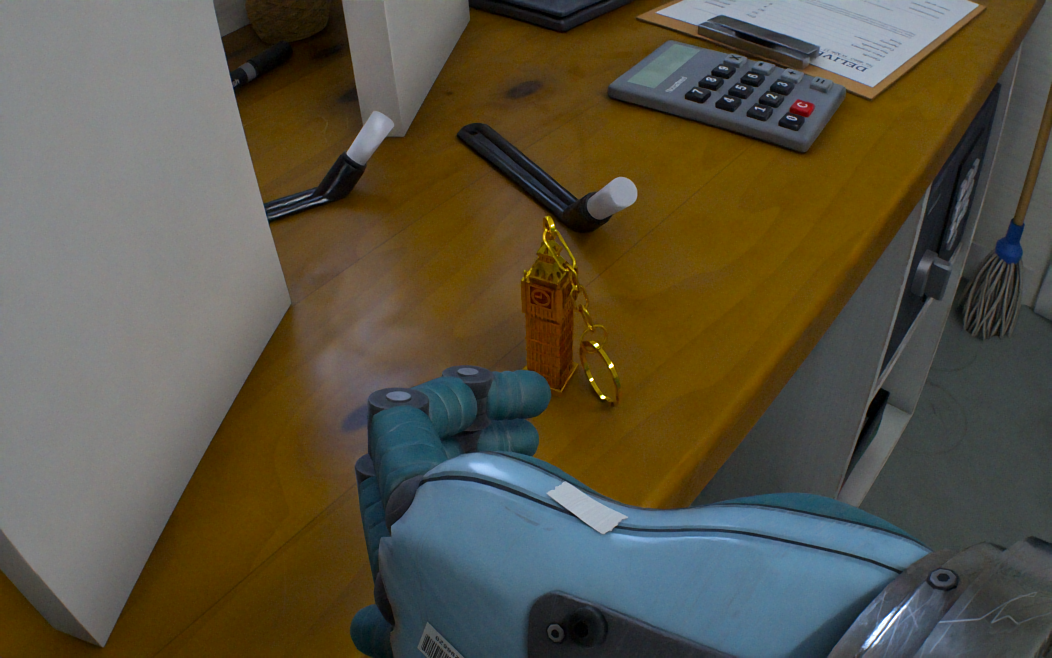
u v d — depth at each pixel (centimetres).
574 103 58.8
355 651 29.5
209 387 36.8
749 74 57.9
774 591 10.1
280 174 54.2
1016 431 146.0
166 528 33.8
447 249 46.9
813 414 90.8
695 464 35.7
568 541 11.9
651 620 10.7
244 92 64.5
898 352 98.9
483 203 50.0
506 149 53.6
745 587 10.3
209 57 33.3
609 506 12.4
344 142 56.7
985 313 160.7
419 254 46.7
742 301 42.4
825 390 87.6
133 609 30.7
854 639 8.9
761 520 11.0
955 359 161.4
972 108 60.9
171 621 30.4
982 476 139.2
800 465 96.8
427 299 43.9
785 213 47.9
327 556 32.6
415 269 45.8
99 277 28.3
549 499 12.5
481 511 12.6
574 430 36.9
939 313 124.1
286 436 37.4
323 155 55.6
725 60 60.0
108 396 29.4
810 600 9.9
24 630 29.7
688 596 10.6
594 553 11.6
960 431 147.5
